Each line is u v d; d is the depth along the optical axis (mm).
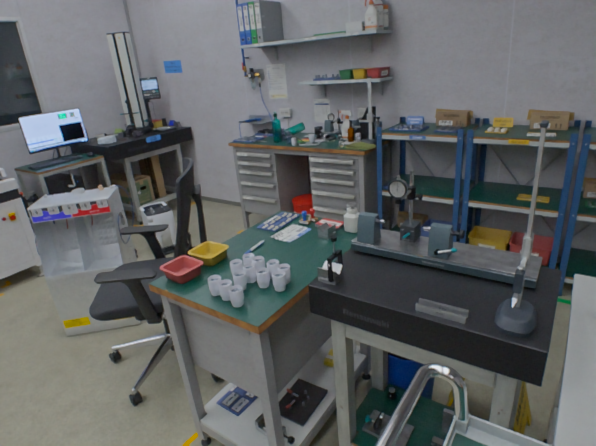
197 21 3878
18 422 1854
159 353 2038
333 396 1668
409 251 1252
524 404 1561
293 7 3253
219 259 1480
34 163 3680
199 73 4112
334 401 1662
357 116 3284
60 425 1824
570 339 1021
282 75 3550
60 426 1819
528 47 2449
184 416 1828
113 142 3833
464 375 1035
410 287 1135
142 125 4261
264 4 3146
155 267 2117
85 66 4121
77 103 4116
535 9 2358
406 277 1187
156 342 2154
